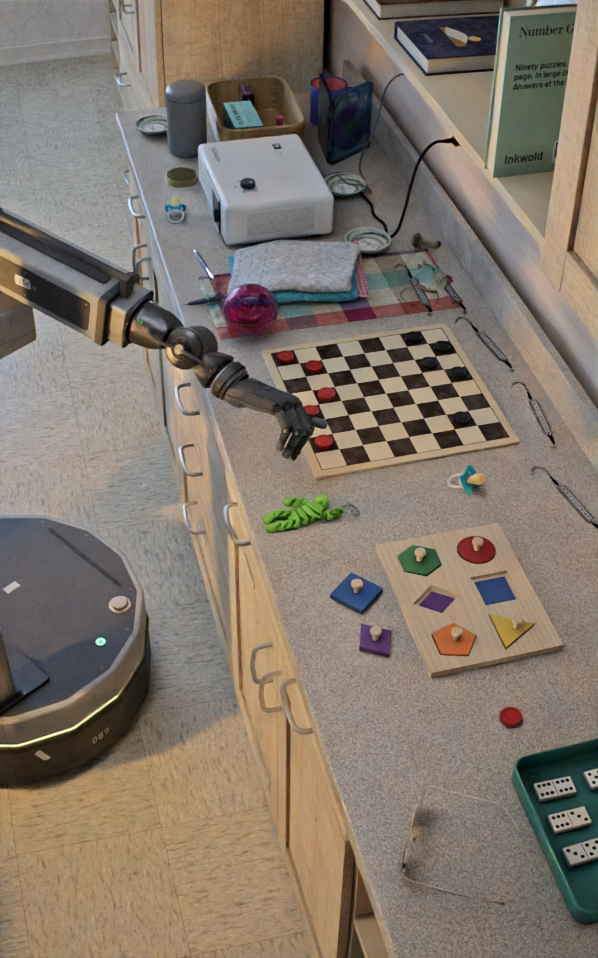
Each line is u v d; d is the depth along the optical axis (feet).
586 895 4.832
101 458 11.242
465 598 6.016
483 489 6.666
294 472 6.735
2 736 8.099
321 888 6.732
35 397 11.887
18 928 7.740
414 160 8.921
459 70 6.379
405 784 5.246
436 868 4.936
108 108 16.695
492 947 4.667
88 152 15.702
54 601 8.820
